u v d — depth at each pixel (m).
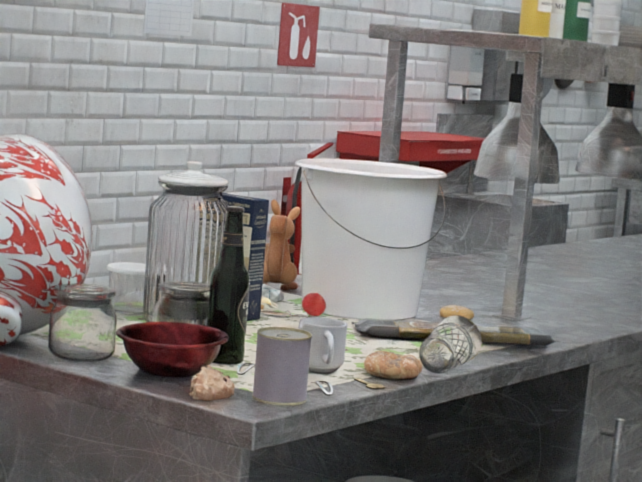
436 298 3.134
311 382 2.258
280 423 2.054
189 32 4.646
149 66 4.530
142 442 2.132
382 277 2.806
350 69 5.334
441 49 5.779
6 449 2.298
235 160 4.908
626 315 3.110
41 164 2.358
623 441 3.018
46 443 2.246
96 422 2.182
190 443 2.080
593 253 4.091
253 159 4.980
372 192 2.770
